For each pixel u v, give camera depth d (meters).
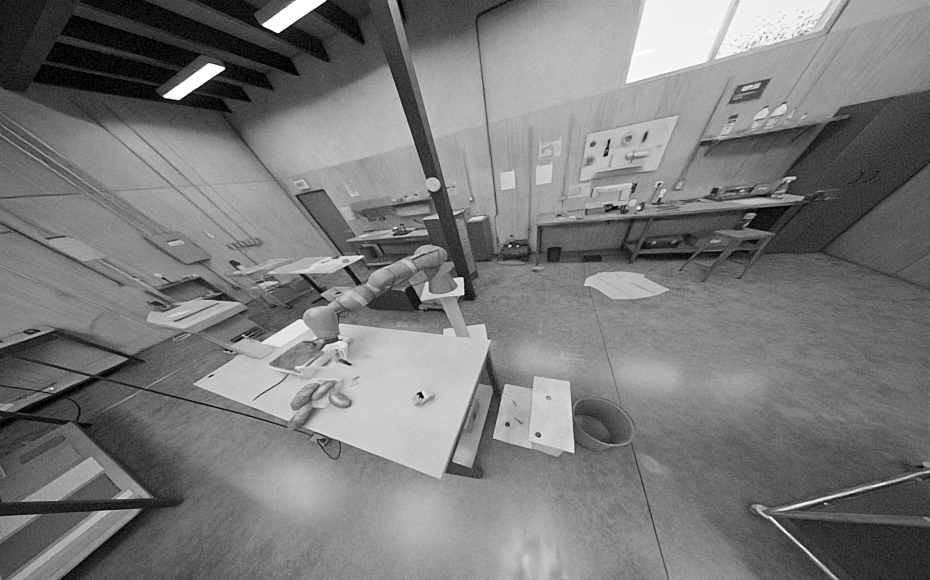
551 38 2.126
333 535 1.057
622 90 2.256
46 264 2.437
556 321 2.215
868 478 0.947
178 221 3.279
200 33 2.089
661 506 0.971
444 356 0.984
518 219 3.655
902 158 1.886
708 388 1.391
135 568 1.064
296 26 2.321
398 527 1.045
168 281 3.156
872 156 1.921
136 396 2.216
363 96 2.904
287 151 3.831
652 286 2.487
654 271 2.784
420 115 1.455
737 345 1.635
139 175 2.939
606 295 2.481
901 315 1.641
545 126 2.639
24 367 2.375
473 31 2.222
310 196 4.505
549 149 2.803
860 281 2.032
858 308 1.761
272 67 2.630
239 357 1.238
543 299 2.615
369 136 3.274
